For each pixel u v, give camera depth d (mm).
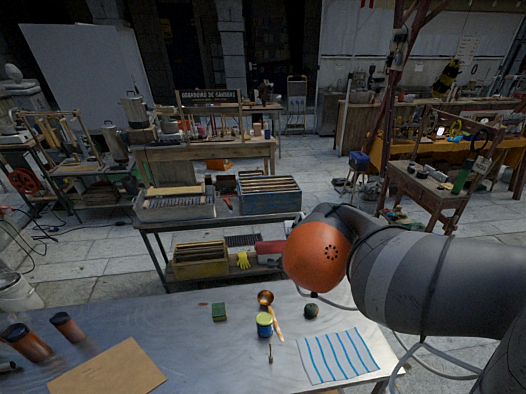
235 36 7293
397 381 1992
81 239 3341
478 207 4109
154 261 2335
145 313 1242
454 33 3652
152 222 2086
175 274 2457
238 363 1056
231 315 1239
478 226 3686
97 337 1140
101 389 964
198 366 1045
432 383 1983
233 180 3878
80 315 1229
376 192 3516
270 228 3585
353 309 497
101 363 1044
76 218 3726
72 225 3586
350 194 4407
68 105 3350
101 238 3362
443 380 2002
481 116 4531
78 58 3088
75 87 3251
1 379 996
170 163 3450
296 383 997
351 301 1314
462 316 297
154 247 3230
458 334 321
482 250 283
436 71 6718
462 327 308
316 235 428
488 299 282
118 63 3186
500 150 4386
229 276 2618
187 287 2718
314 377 1014
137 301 1298
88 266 2948
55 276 2820
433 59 6529
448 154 4671
